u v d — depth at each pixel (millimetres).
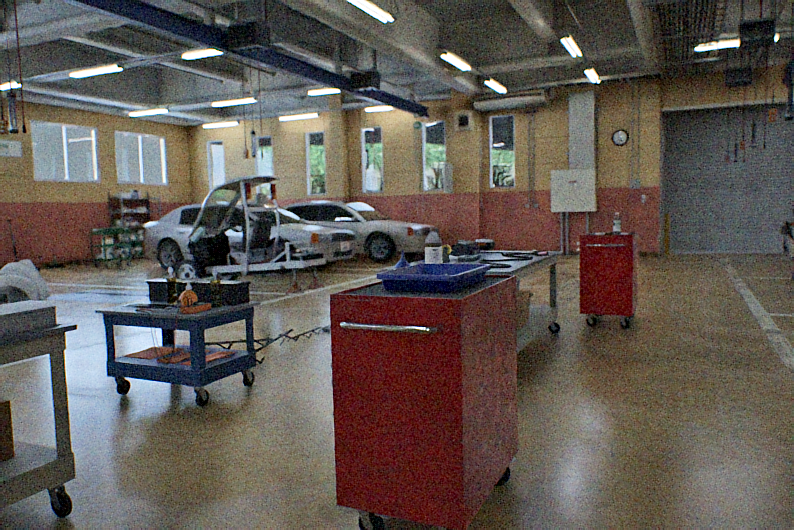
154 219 17439
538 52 11612
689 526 2168
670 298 7361
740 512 2257
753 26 8803
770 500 2341
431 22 11831
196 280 4074
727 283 8586
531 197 14419
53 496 2328
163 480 2649
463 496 1909
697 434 3025
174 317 3557
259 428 3260
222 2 7793
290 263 8627
